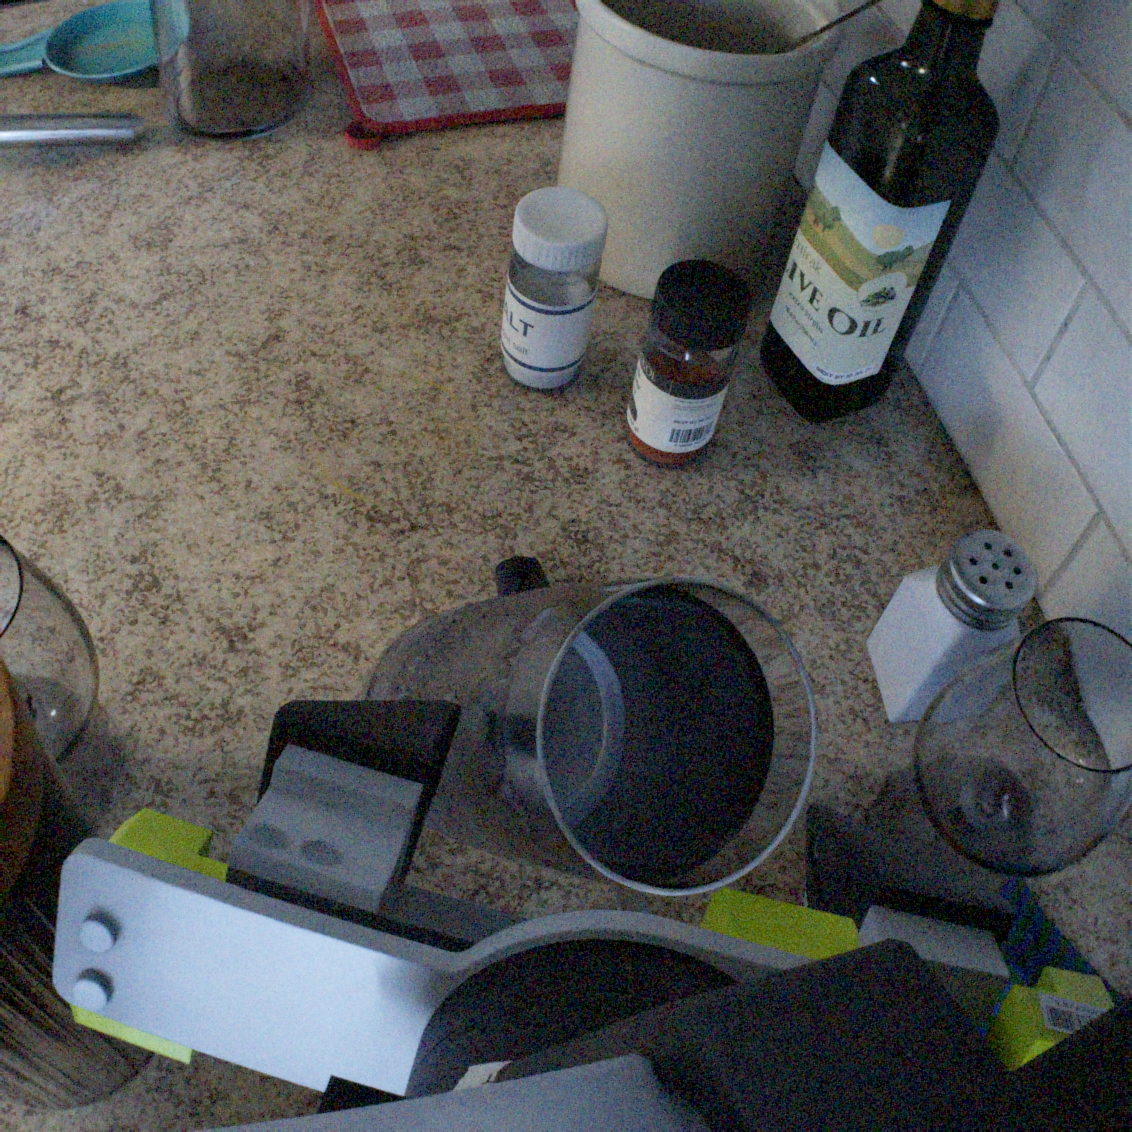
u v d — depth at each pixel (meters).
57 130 0.700
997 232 0.572
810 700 0.249
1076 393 0.537
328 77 0.788
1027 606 0.597
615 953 0.154
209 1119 0.424
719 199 0.626
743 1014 0.057
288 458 0.603
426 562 0.577
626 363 0.661
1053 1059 0.082
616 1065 0.056
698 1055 0.055
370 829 0.184
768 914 0.171
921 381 0.674
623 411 0.641
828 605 0.585
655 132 0.594
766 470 0.629
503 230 0.712
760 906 0.173
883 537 0.612
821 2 0.605
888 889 0.192
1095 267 0.504
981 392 0.615
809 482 0.627
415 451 0.613
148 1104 0.424
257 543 0.573
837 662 0.568
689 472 0.623
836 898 0.212
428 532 0.586
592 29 0.581
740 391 0.658
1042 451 0.571
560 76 0.796
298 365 0.638
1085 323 0.520
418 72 0.785
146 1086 0.428
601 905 0.491
